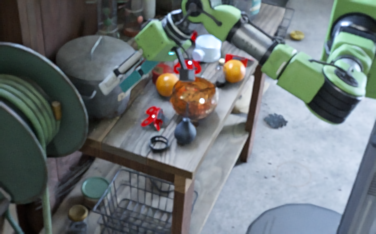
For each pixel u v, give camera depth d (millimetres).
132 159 1825
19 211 2318
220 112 1977
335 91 1104
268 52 1138
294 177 2935
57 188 2584
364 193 1891
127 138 1850
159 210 2452
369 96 1598
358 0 1454
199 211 2463
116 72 1249
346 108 1120
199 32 2341
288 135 3169
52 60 2214
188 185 1871
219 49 2194
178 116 1946
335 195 2863
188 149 1831
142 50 1221
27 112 1348
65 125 1466
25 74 1411
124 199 2479
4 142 1303
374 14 1457
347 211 1990
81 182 2538
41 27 2073
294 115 3299
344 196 2862
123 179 2569
